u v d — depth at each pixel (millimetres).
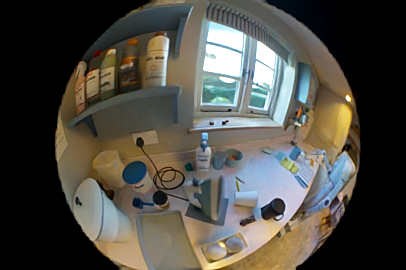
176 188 443
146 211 305
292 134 1096
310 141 1432
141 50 195
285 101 717
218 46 426
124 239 115
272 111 907
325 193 299
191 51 285
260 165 638
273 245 516
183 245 213
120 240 91
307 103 582
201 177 526
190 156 613
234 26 244
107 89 150
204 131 534
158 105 390
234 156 679
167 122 456
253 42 395
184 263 135
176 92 215
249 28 250
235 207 385
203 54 436
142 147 477
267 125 726
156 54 164
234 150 660
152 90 188
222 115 738
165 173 514
